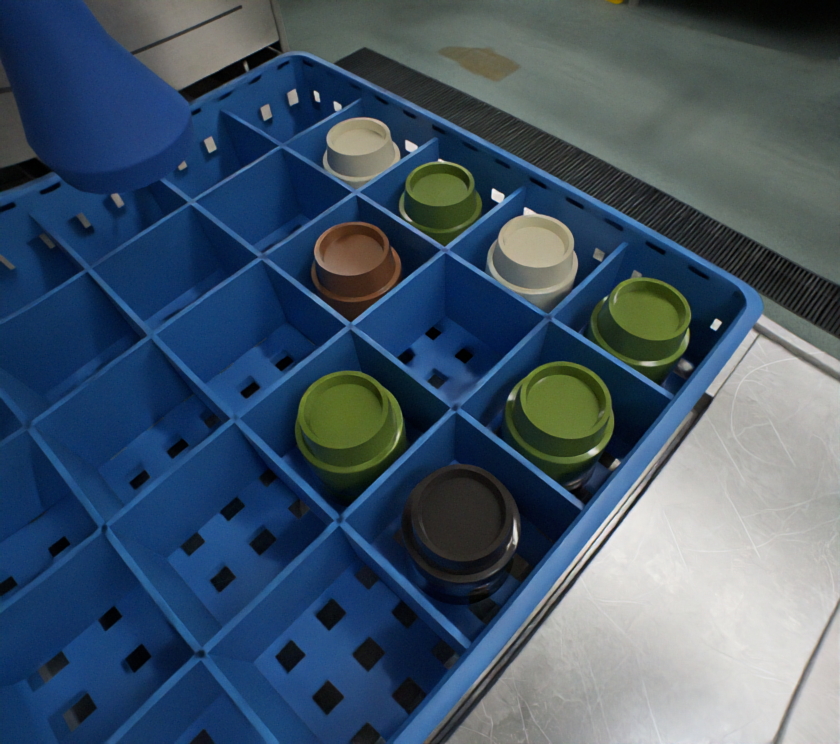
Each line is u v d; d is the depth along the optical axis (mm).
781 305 1546
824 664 333
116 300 383
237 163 554
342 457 322
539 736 316
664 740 313
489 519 300
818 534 373
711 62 2206
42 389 428
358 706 317
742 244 1672
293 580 296
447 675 248
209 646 267
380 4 2513
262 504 382
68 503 384
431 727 237
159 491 315
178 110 220
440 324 460
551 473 343
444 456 373
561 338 370
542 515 348
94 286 410
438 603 347
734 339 338
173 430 413
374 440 321
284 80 533
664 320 367
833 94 2047
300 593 318
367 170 461
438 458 365
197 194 540
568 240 397
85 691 332
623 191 1809
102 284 391
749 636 341
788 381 437
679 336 353
